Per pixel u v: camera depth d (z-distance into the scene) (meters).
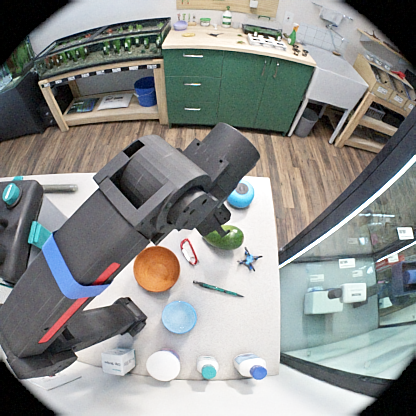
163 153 0.168
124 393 0.321
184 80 1.514
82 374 0.369
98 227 0.153
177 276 0.553
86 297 0.164
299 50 1.232
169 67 1.396
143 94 1.826
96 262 0.146
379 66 1.284
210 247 0.636
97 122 2.059
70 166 1.807
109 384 0.354
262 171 1.868
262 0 1.184
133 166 0.164
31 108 1.663
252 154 0.229
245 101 1.692
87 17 1.225
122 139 1.954
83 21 1.254
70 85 1.907
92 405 0.226
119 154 0.167
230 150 0.221
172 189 0.154
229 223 0.670
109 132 1.993
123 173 0.168
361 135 2.016
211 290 0.584
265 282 0.599
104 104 1.933
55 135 1.983
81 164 1.819
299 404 0.264
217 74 1.461
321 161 1.976
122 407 0.252
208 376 0.384
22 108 1.565
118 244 0.152
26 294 0.136
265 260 0.626
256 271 0.612
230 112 1.813
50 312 0.133
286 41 1.403
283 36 1.397
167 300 0.566
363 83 1.375
